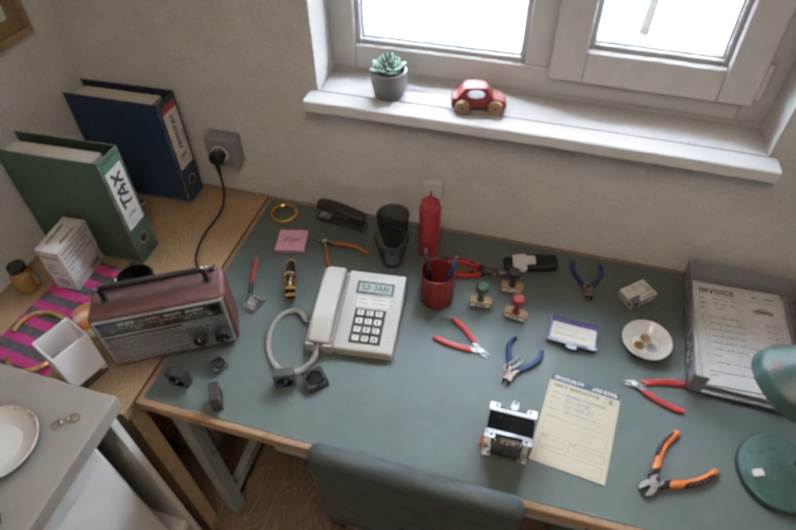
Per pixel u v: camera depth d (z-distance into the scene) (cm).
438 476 94.8
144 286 120.1
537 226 147.9
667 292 139.2
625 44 120.5
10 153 128.6
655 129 123.9
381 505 102.1
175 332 121.9
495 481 107.8
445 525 100.2
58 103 147.7
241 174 163.5
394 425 115.9
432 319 134.3
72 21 140.7
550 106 130.4
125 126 148.3
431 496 93.3
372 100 132.6
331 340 128.0
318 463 97.2
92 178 127.8
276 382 120.5
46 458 94.5
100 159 129.3
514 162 135.9
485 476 108.5
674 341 129.2
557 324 131.2
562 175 134.8
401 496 96.3
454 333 131.5
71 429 98.2
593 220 141.6
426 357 127.1
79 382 119.6
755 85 116.2
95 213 136.9
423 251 145.9
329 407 118.8
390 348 125.4
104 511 111.9
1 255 139.5
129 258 147.1
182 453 189.7
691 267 136.0
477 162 138.7
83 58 148.4
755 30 108.8
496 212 148.2
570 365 125.3
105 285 114.8
